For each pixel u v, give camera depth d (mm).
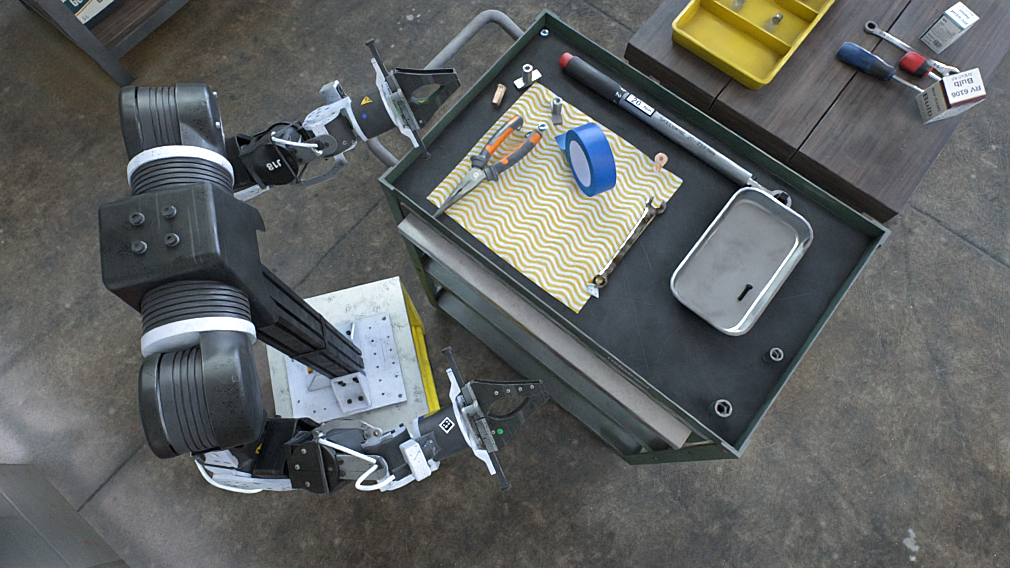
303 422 743
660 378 902
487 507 1646
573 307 935
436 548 1615
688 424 888
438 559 1607
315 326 948
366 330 1306
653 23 1092
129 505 1652
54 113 2037
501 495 1656
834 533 1622
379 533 1627
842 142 1015
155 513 1646
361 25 2144
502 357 1596
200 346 604
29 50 2116
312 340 921
